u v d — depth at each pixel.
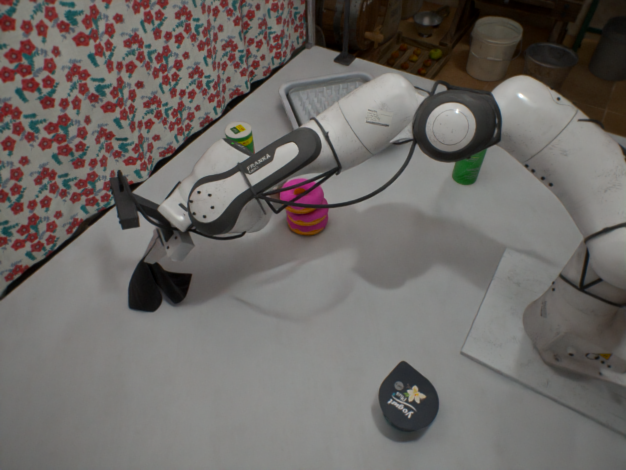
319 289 1.046
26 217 1.026
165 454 0.825
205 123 1.432
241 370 0.924
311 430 0.849
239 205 0.757
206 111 1.413
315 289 1.046
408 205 1.211
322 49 1.732
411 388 0.836
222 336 0.973
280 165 0.739
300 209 1.064
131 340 0.969
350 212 1.197
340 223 1.173
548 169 0.692
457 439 0.836
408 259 1.098
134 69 1.126
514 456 0.816
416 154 1.341
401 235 1.145
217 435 0.845
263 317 1.001
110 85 1.067
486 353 0.929
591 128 0.670
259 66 1.569
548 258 1.095
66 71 0.977
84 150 1.083
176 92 1.286
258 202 0.767
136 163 1.235
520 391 0.891
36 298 1.038
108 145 1.158
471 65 2.945
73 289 1.053
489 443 0.831
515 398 0.882
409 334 0.971
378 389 0.896
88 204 1.175
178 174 1.297
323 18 2.185
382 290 1.042
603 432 0.841
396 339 0.964
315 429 0.850
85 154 1.090
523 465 0.807
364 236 1.145
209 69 1.344
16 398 0.893
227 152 0.849
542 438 0.835
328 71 1.633
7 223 0.997
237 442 0.836
